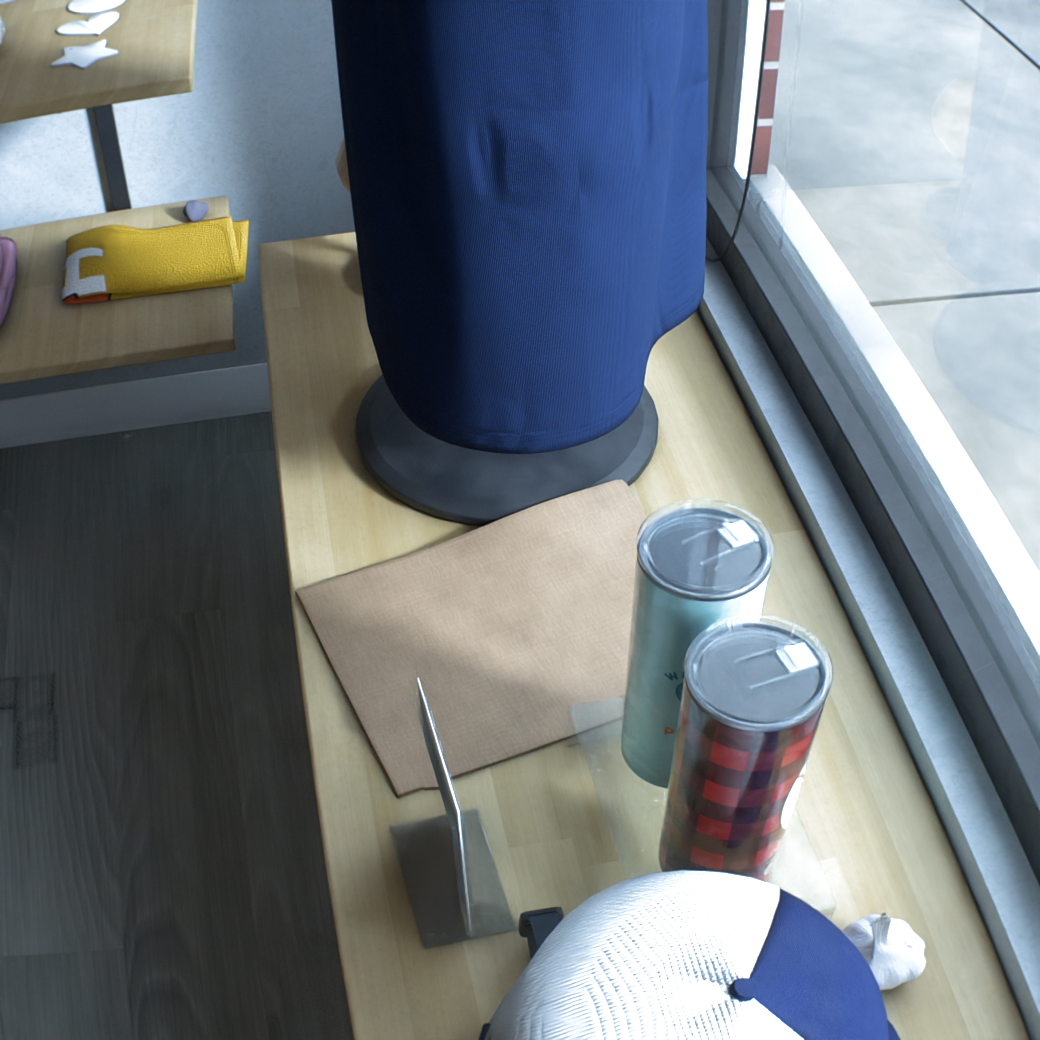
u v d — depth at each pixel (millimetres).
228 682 1720
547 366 943
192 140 1752
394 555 1098
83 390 2009
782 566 1089
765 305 1253
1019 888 842
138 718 1674
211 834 1550
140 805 1577
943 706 958
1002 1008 795
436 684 997
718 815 733
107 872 1504
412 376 998
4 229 1765
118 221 1767
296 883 1504
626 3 755
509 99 780
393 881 878
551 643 1026
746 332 1283
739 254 1304
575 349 937
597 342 941
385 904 865
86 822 1555
